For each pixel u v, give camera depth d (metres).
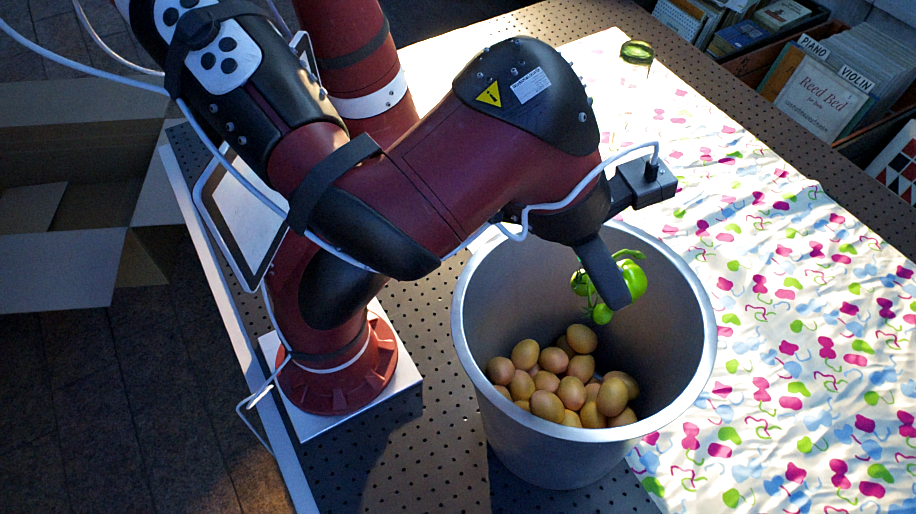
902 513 0.894
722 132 1.392
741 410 0.991
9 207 2.449
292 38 0.648
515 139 0.390
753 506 0.902
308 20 0.678
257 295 1.134
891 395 1.005
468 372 0.671
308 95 0.430
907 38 2.230
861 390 1.011
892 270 1.157
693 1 2.069
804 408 0.993
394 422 0.984
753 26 2.028
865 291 1.129
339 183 0.397
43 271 1.896
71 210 2.453
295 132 0.412
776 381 1.022
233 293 1.137
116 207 2.461
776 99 1.935
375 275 0.740
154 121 2.311
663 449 0.954
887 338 1.069
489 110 0.383
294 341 0.840
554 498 0.911
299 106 0.419
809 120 1.862
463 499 0.911
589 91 1.484
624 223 0.794
